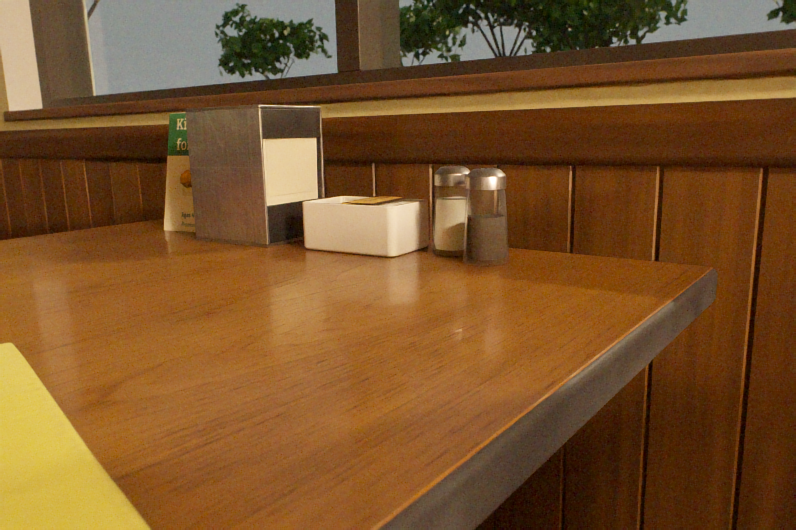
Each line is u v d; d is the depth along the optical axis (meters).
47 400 0.284
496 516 0.841
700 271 0.551
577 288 0.503
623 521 0.735
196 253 0.691
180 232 0.845
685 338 0.660
